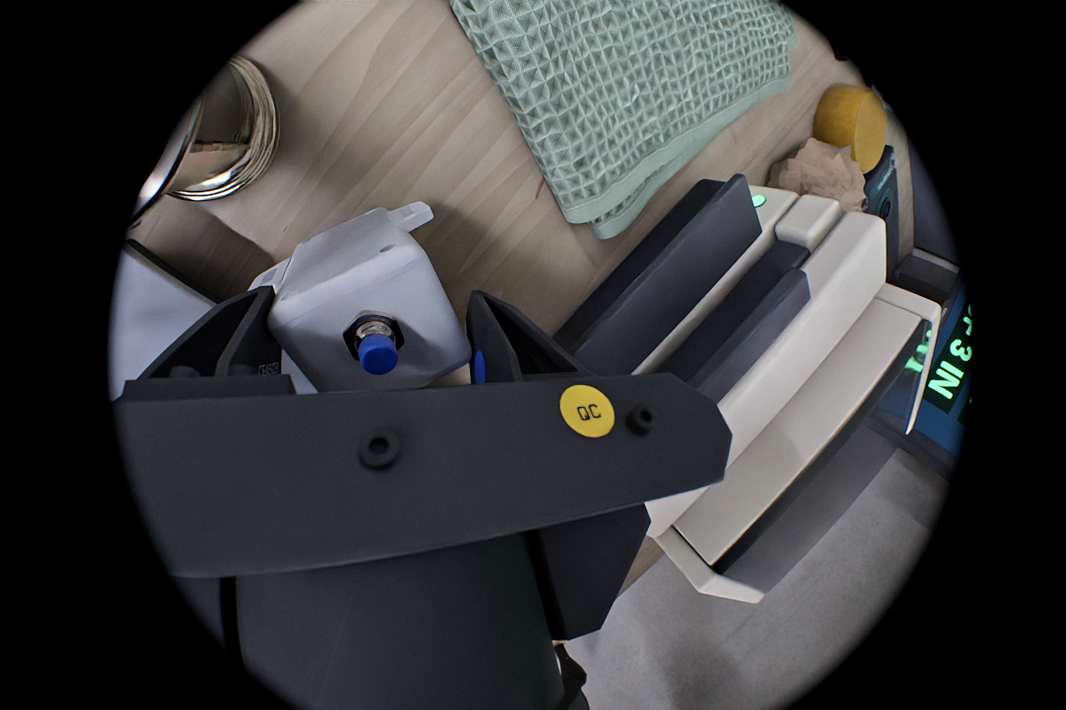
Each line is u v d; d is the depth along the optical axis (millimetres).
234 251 142
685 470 56
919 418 275
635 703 436
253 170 124
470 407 51
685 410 63
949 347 279
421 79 144
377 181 156
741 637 412
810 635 369
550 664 58
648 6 150
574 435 53
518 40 129
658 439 58
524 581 63
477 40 134
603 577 73
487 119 163
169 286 102
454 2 125
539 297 221
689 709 397
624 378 63
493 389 54
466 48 145
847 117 228
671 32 160
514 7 121
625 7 146
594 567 74
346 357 98
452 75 149
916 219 454
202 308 110
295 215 147
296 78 124
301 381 136
